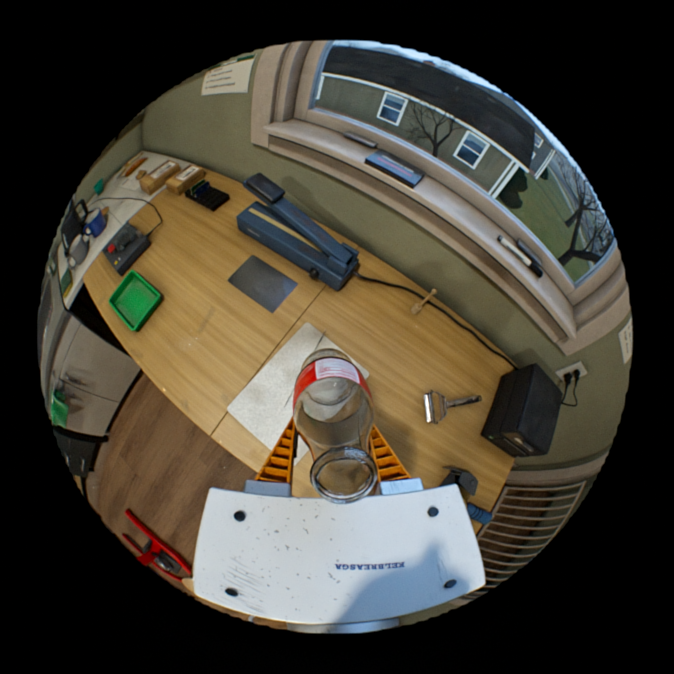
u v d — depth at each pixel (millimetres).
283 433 180
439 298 701
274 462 160
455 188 449
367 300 641
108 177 666
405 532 97
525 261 421
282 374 544
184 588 659
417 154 431
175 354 516
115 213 612
